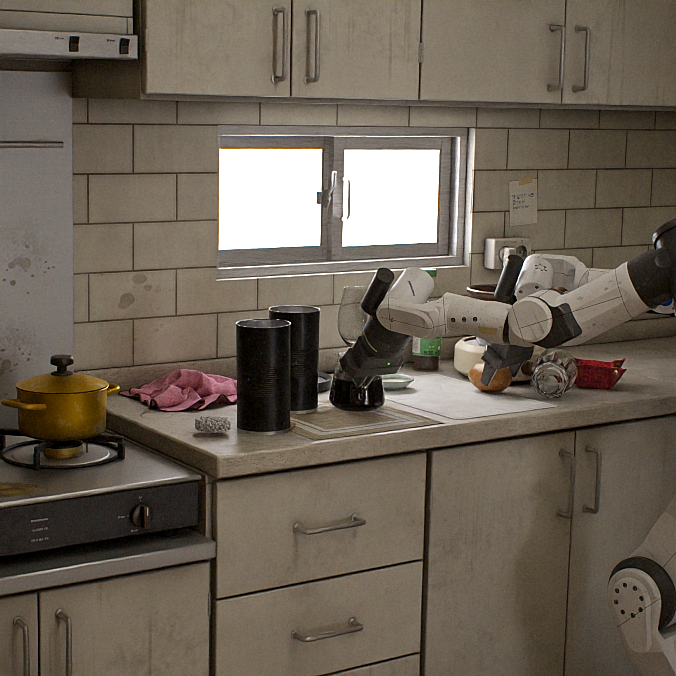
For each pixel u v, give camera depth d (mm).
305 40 2808
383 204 3440
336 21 2841
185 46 2666
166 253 3062
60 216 2915
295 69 2805
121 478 2499
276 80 2771
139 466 2583
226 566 2574
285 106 3174
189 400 2912
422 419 2834
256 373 2659
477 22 3036
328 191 3340
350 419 2815
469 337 3356
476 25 3036
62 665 2419
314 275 3280
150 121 2997
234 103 3102
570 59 3195
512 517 2945
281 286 3234
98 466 2577
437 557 2848
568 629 3082
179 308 3098
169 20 2641
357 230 3409
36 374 2935
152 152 3010
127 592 2469
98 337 3001
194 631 2556
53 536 2399
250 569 2604
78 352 2981
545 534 3004
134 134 2981
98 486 2445
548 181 3633
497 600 2954
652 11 3313
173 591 2520
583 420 2990
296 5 2786
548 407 2974
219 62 2710
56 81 2870
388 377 3171
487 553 2920
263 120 3148
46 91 2861
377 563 2765
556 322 2488
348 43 2864
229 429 2672
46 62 2862
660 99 3367
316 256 3392
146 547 2489
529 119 3569
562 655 3083
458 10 3004
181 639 2543
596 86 3250
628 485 3122
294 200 3347
